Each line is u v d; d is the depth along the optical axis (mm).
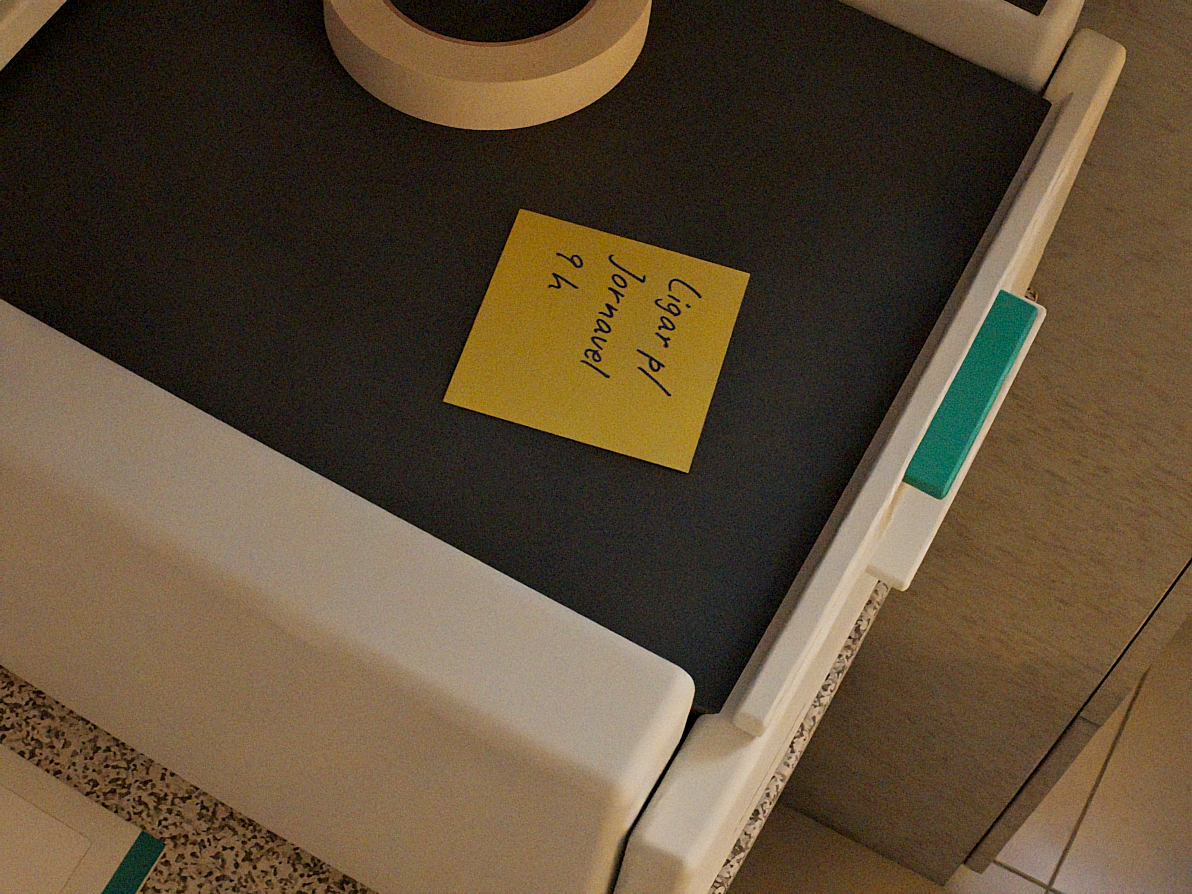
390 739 551
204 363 591
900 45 679
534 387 596
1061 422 1047
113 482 535
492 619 525
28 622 655
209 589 530
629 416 593
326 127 640
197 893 701
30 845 700
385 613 523
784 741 647
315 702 559
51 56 647
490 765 526
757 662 558
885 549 596
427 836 607
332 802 631
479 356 600
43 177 621
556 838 547
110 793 717
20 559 603
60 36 652
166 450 542
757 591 569
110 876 698
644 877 542
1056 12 654
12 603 648
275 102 643
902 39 680
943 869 1581
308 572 527
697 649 558
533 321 608
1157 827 1650
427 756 546
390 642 519
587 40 635
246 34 657
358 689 531
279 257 613
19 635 675
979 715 1346
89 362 554
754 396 601
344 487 575
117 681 653
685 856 528
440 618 524
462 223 624
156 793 719
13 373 550
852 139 655
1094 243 924
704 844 531
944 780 1452
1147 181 873
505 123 642
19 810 707
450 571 531
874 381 608
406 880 662
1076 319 975
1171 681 1721
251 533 531
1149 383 983
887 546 597
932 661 1320
